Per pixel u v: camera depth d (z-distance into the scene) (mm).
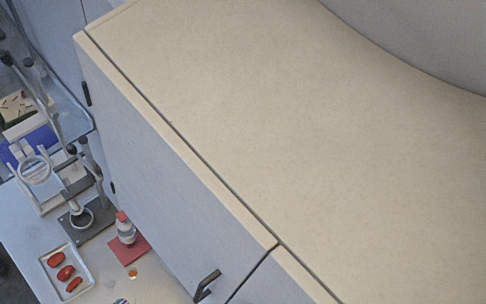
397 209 365
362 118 406
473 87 407
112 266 1428
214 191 380
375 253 348
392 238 354
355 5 441
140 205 694
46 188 1533
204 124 408
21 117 1903
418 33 413
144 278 1407
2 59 963
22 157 1283
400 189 373
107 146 640
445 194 369
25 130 1218
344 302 332
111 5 894
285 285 367
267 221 363
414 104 408
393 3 418
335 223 361
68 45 1331
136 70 439
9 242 1474
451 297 333
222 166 388
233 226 386
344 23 452
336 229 358
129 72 438
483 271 341
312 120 407
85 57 467
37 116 1239
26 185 1530
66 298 1380
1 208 1532
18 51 1849
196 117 412
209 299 677
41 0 1311
